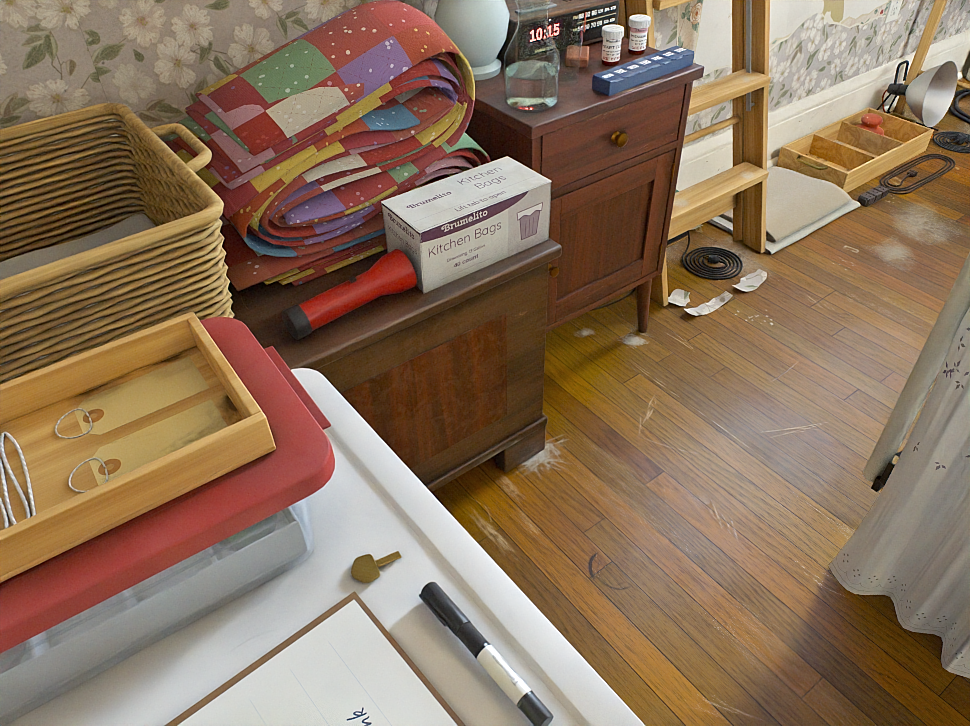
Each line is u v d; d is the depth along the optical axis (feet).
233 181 3.227
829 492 4.678
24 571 1.555
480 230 3.594
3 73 3.460
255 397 1.921
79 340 2.659
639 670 3.846
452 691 1.777
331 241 3.690
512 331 4.125
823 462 4.863
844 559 4.163
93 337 2.704
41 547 1.540
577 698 1.747
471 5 4.125
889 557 3.921
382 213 3.874
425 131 3.747
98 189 3.582
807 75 7.622
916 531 3.767
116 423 1.844
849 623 4.013
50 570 1.544
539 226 3.839
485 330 3.970
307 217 3.510
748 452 4.942
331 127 3.375
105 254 2.508
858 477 4.762
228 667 1.834
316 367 3.289
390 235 3.669
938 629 3.918
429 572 2.024
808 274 6.450
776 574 4.249
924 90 7.901
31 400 1.863
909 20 8.297
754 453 4.934
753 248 6.717
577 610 4.109
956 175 7.719
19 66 3.484
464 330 3.871
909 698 3.704
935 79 8.247
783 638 3.958
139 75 3.819
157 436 1.808
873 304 6.112
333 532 2.130
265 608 1.953
